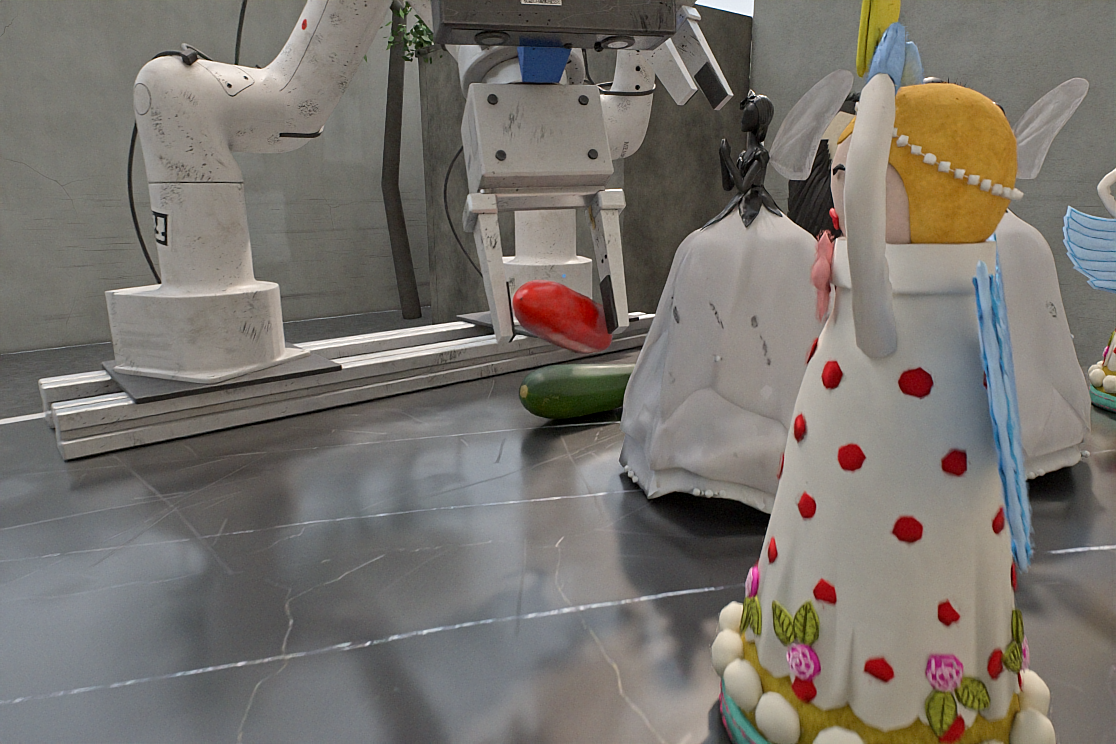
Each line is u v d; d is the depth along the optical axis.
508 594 0.377
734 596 0.373
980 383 0.218
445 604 0.368
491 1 0.346
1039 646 0.329
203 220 0.642
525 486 0.517
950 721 0.225
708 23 3.931
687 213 4.095
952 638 0.224
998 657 0.231
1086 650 0.326
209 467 0.560
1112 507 0.473
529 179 0.408
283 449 0.598
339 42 0.669
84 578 0.397
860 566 0.229
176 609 0.366
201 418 0.636
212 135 0.635
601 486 0.516
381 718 0.288
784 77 4.038
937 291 0.213
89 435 0.588
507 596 0.375
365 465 0.561
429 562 0.411
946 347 0.216
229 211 0.657
